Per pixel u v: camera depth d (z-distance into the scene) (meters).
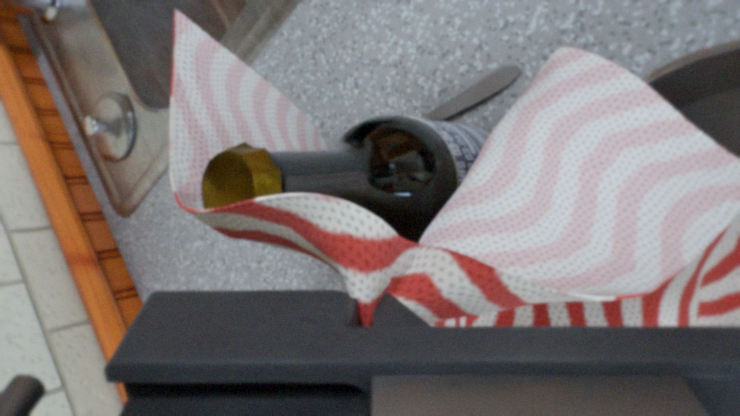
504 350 0.072
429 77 0.332
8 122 0.544
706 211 0.175
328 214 0.122
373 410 0.066
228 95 0.198
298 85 0.393
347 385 0.077
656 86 0.199
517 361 0.070
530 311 0.214
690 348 0.071
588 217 0.177
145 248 0.516
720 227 0.171
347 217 0.121
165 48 0.575
